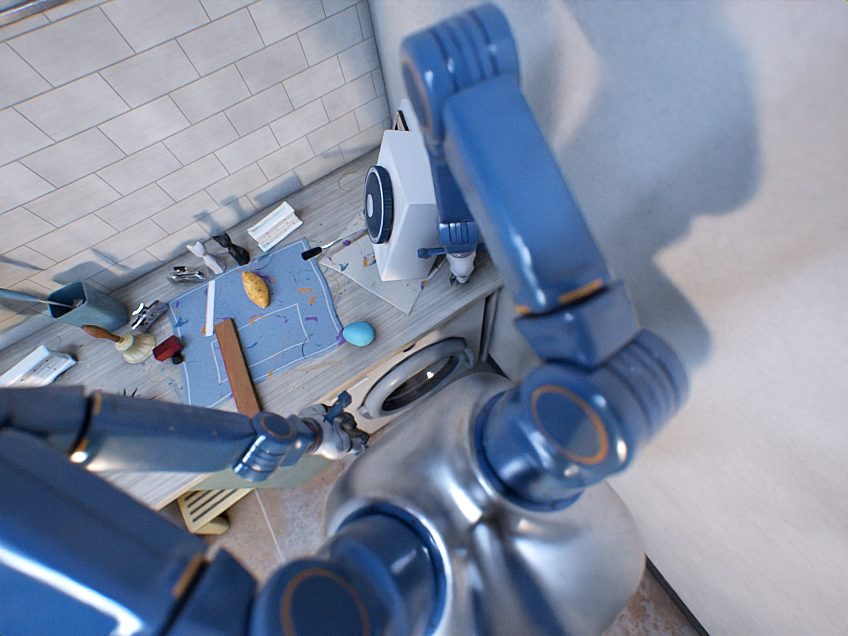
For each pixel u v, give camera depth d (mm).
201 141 895
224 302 1018
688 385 335
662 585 1386
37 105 703
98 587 246
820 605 682
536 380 344
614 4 404
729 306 487
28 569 242
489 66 323
